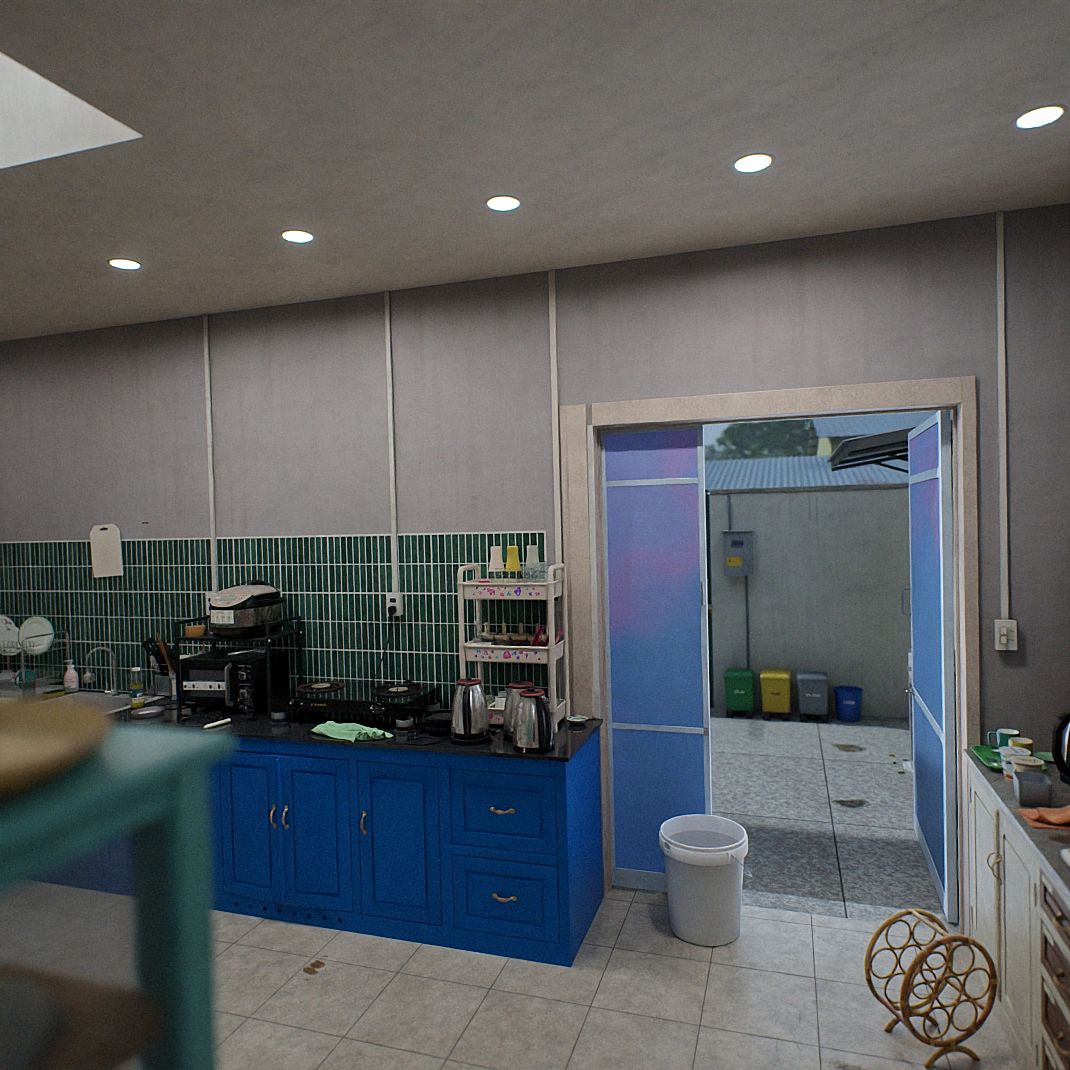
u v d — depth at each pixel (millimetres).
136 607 4459
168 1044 754
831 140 2440
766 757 5671
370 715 3799
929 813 3798
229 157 2449
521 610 3731
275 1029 2757
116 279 3619
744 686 6772
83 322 4354
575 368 3621
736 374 3397
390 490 3915
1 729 809
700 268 3432
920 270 3161
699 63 2004
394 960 3171
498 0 1741
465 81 2059
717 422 3506
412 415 3889
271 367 4139
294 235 3118
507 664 3761
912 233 3166
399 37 1865
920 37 1918
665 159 2541
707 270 3423
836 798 4828
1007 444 3082
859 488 6699
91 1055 663
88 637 4577
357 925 3390
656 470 3622
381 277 3690
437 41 1884
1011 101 2233
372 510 3975
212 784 3611
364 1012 2840
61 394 4598
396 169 2563
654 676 3652
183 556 4345
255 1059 2605
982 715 3137
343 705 3597
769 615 6980
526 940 3146
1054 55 2010
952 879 3325
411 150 2434
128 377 4439
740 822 4493
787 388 3333
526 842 3135
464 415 3802
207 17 1773
